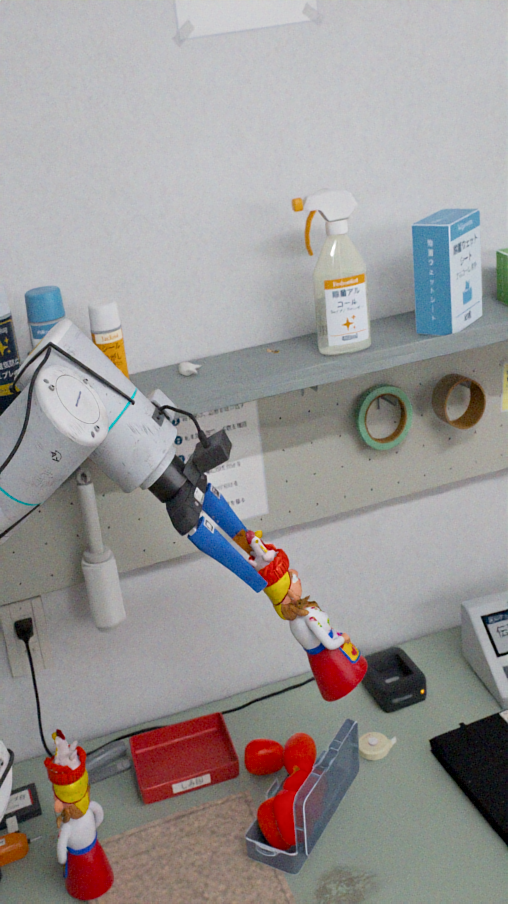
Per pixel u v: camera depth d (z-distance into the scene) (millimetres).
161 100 1448
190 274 1539
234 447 1612
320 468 1673
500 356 1713
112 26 1397
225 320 1578
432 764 1559
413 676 1695
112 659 1701
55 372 1102
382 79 1537
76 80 1405
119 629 1688
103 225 1476
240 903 1357
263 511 1663
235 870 1411
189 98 1459
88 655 1685
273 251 1568
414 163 1595
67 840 1366
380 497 1726
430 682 1745
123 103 1433
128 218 1484
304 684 1782
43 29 1372
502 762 1501
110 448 1179
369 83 1533
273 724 1696
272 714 1721
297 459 1655
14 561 1559
